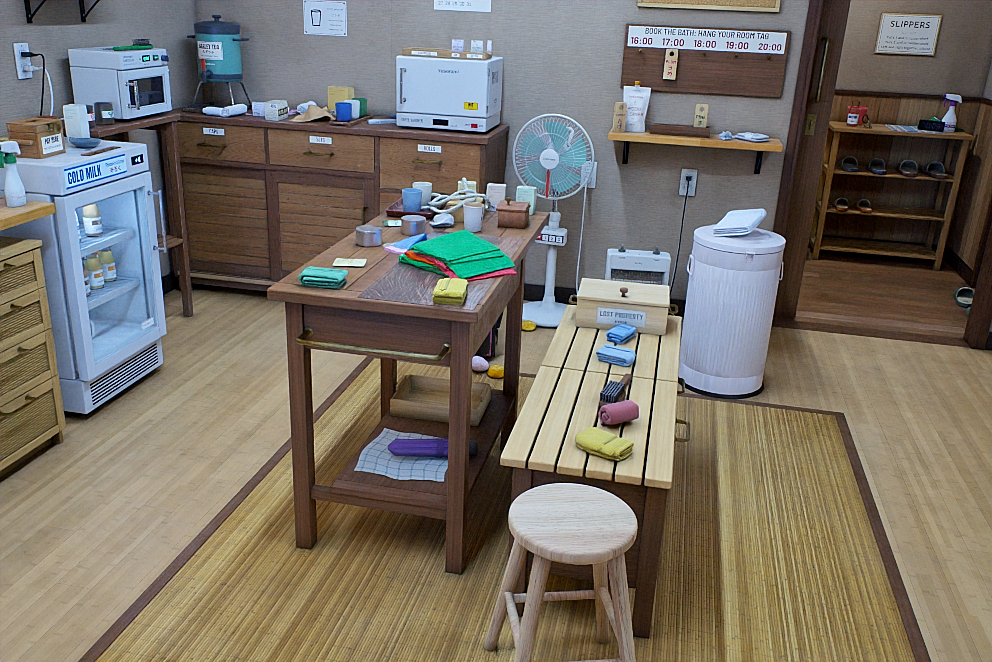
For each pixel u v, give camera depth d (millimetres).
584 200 4029
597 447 1996
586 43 3888
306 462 2260
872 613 2204
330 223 3974
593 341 2688
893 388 3517
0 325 2503
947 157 5164
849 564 2393
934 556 2445
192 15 4193
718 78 3806
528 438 2072
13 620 2055
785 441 3052
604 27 3850
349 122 3809
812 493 2732
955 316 4382
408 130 3772
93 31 3523
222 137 3933
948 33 4987
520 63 3977
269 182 3964
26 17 3168
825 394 3435
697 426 3130
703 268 3268
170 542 2360
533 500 1822
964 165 5191
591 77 3932
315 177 3910
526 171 3841
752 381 3371
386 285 2137
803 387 3489
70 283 2799
